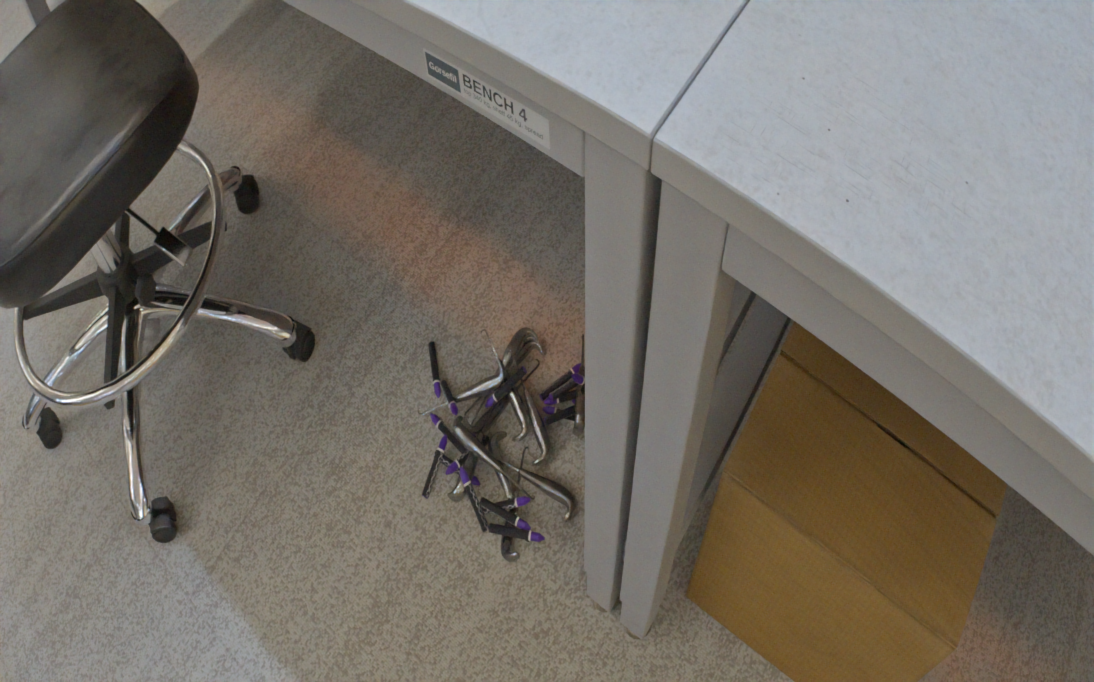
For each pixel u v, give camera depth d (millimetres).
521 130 564
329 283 1477
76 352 1258
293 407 1361
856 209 439
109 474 1315
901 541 813
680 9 523
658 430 702
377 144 1632
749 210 449
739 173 453
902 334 419
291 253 1516
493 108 570
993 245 424
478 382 1320
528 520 1251
